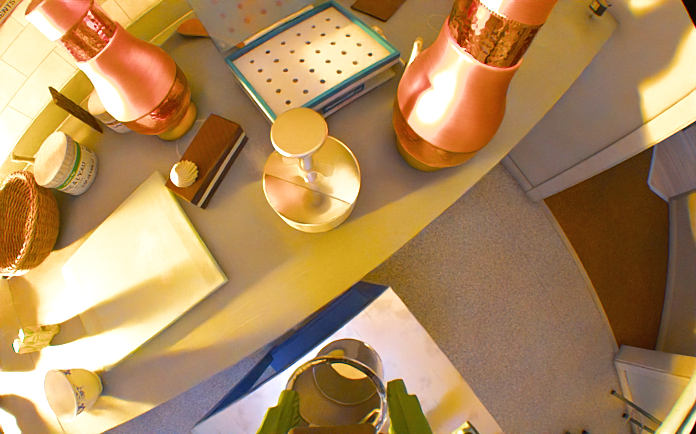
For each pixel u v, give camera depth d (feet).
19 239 1.485
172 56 1.524
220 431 1.511
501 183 3.589
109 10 1.267
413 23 1.225
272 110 1.119
